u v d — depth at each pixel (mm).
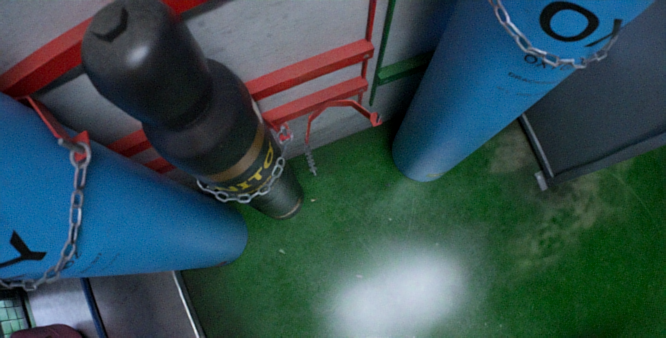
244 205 1311
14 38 336
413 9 689
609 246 1271
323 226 1296
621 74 784
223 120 450
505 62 495
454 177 1327
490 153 1344
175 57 311
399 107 1274
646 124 759
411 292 1252
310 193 1318
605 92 868
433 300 1246
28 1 304
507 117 667
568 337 1207
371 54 746
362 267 1269
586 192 1314
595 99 919
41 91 449
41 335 912
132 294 1171
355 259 1275
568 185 1319
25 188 298
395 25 727
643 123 768
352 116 1173
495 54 496
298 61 722
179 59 316
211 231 899
